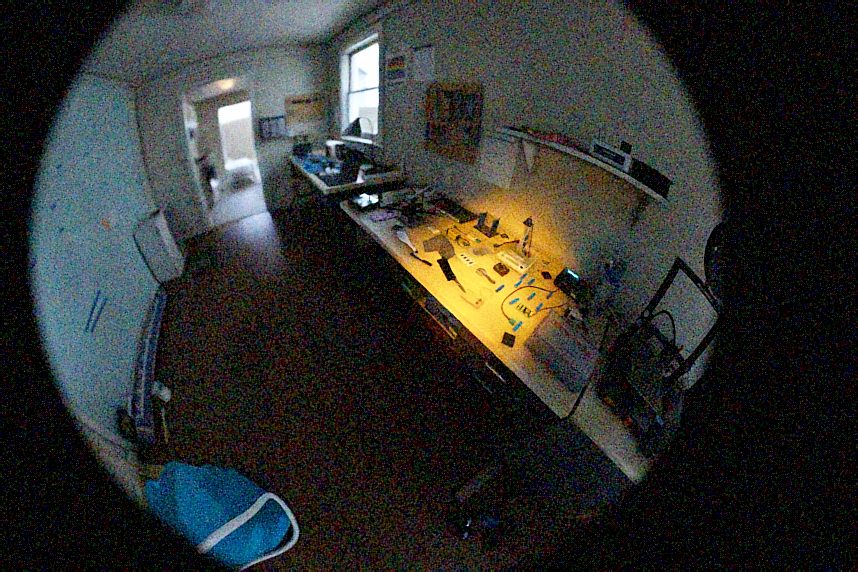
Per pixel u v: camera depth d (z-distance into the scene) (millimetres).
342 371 1203
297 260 2105
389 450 804
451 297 712
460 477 632
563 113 588
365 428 911
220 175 4986
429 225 1122
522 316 620
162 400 744
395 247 956
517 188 953
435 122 1254
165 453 443
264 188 2848
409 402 1037
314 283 1844
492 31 640
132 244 1251
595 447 219
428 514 473
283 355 1262
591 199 615
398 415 974
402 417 963
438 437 848
